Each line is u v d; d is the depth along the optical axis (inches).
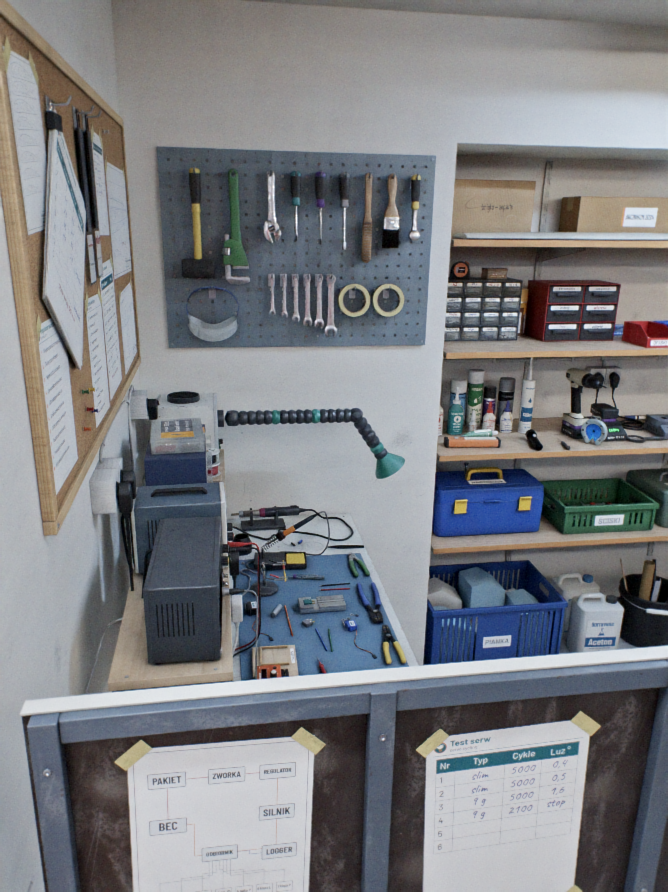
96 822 32.19
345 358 95.64
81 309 49.20
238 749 32.18
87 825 32.16
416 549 106.55
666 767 35.68
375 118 86.91
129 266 81.15
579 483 122.78
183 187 85.87
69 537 47.48
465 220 103.16
